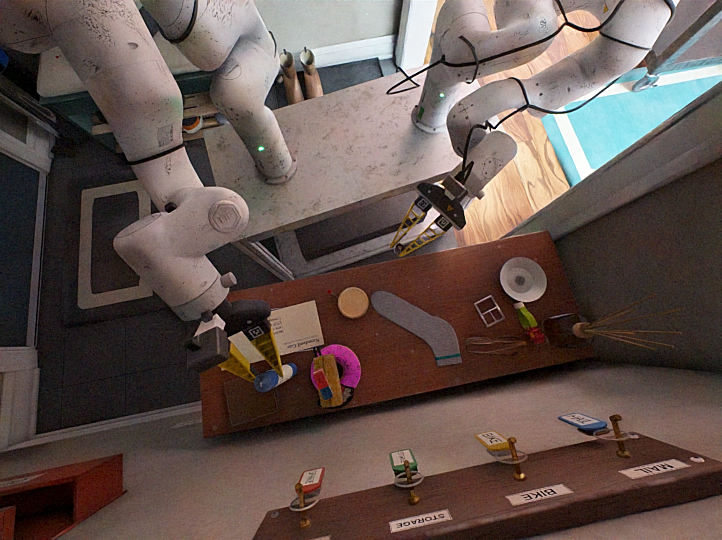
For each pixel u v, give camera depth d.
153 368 1.454
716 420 0.342
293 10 1.547
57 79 1.306
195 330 0.432
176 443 0.774
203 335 0.379
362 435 0.540
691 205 0.484
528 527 0.227
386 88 0.911
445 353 0.680
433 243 1.582
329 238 1.337
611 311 0.675
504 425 0.453
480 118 0.585
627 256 0.611
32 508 0.474
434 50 0.676
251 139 0.669
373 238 1.433
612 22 0.491
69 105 1.378
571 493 0.239
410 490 0.270
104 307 1.532
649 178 0.522
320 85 1.757
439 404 0.639
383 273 0.732
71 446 1.058
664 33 1.651
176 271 0.361
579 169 1.667
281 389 0.671
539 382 0.651
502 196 1.640
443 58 0.604
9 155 1.547
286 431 0.672
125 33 0.290
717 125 0.422
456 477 0.298
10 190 1.519
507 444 0.302
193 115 1.578
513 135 1.734
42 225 1.644
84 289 1.558
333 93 0.911
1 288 1.396
